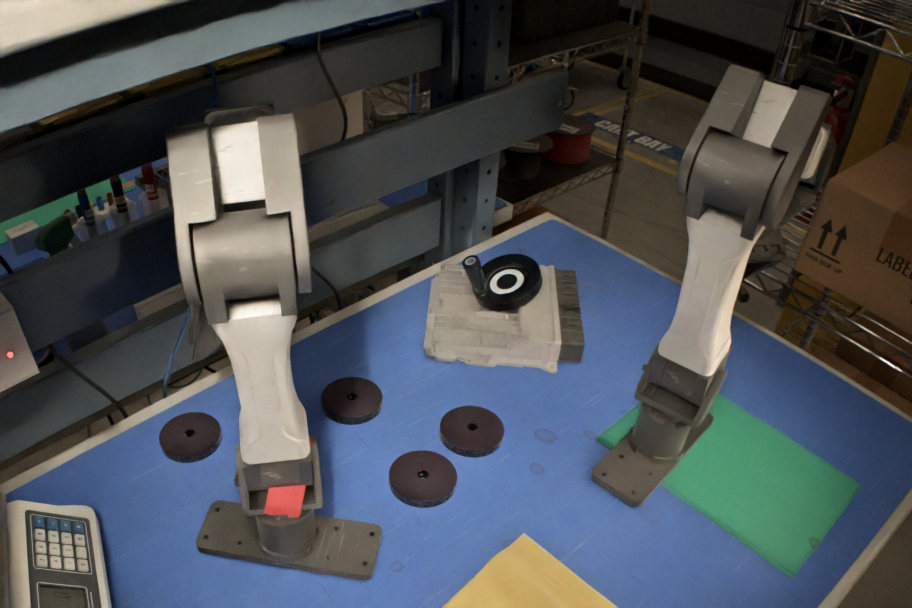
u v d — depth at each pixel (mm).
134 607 776
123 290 836
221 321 527
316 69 905
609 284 1093
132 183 1553
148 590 789
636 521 792
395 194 1413
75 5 322
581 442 878
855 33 2754
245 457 687
